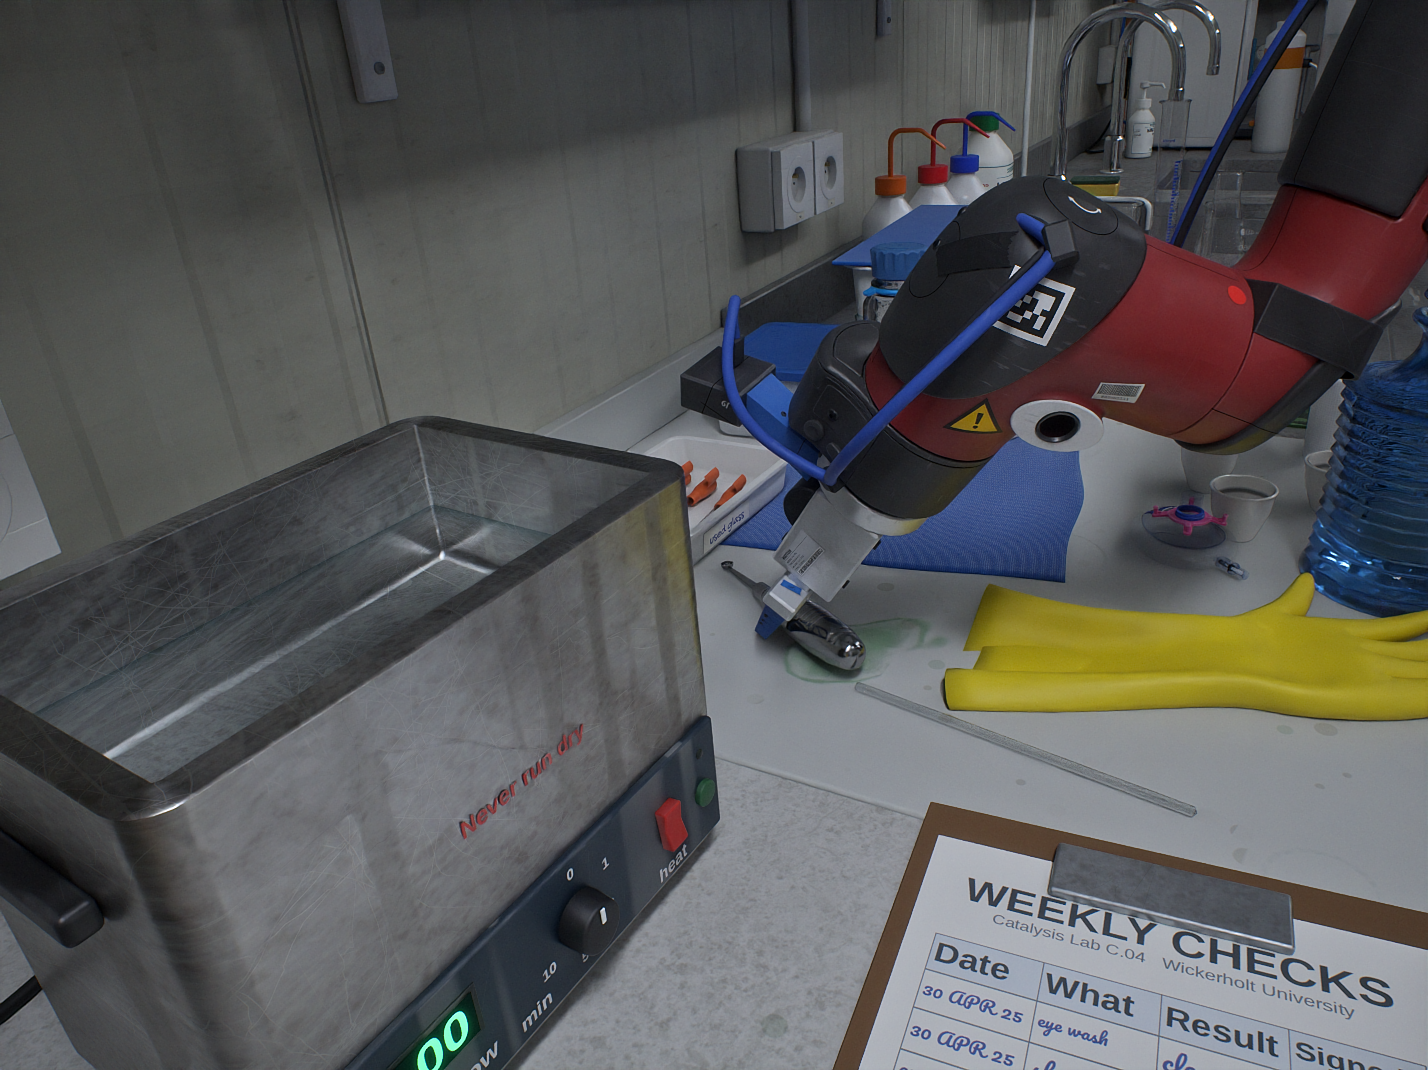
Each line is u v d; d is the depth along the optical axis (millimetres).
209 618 422
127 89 546
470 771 341
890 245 946
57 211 525
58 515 550
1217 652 597
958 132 1803
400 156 717
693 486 901
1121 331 440
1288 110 2418
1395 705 552
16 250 511
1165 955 427
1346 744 544
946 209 1294
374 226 707
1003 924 448
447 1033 349
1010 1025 403
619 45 915
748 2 1100
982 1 1807
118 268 557
